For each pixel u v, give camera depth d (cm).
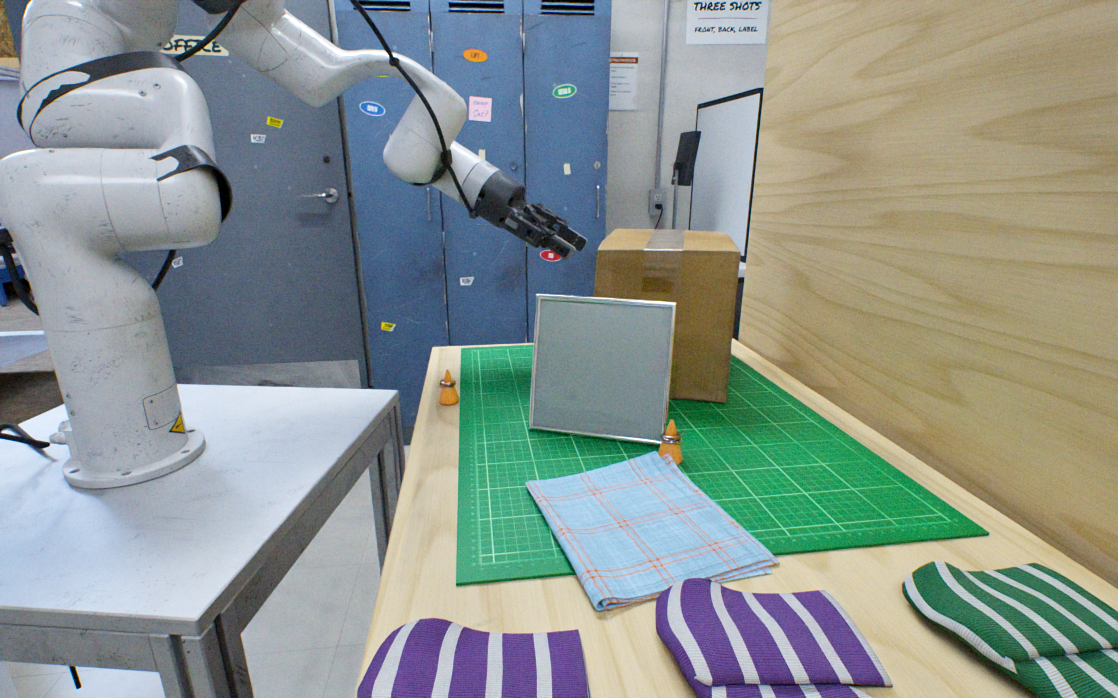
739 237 214.7
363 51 74.5
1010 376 52.8
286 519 50.9
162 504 52.9
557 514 50.0
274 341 251.9
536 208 87.2
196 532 48.8
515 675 33.9
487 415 72.4
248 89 221.4
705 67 251.0
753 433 67.0
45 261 50.1
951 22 57.5
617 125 254.0
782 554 46.4
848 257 75.0
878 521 50.3
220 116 223.1
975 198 55.6
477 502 53.6
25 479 57.4
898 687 34.6
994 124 53.3
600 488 54.9
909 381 65.2
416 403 231.5
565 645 36.7
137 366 55.7
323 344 254.8
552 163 209.6
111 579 43.3
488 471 59.0
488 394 79.1
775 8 90.2
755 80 255.1
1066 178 47.0
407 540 48.6
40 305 52.1
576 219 216.8
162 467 57.7
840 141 75.6
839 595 42.1
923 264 62.5
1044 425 49.8
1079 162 46.0
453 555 46.7
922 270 62.6
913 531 48.9
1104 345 44.7
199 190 53.8
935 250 60.8
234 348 250.7
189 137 54.7
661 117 252.5
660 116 252.2
